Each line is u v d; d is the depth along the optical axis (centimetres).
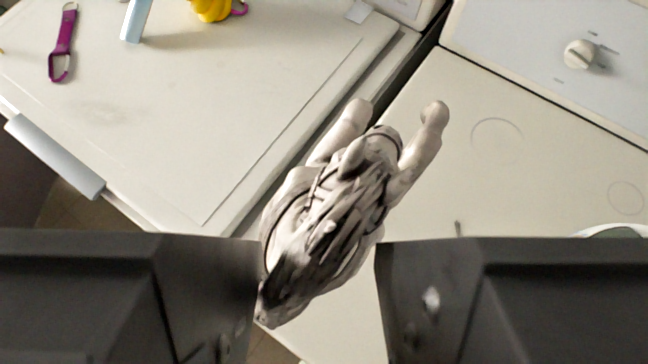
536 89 64.1
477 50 65.6
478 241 5.1
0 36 71.9
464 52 67.3
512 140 61.1
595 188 57.6
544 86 62.9
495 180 58.6
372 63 69.6
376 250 13.7
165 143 61.4
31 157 118.5
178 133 62.0
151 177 59.2
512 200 57.3
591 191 57.4
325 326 51.4
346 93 65.6
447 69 66.8
